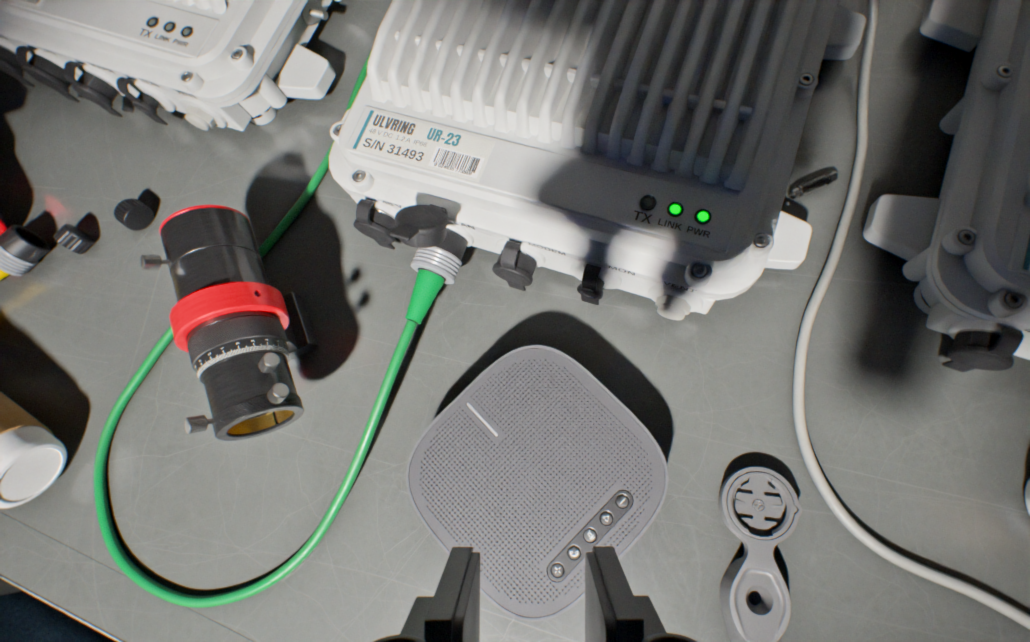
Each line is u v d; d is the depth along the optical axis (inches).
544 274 13.47
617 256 11.25
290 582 12.21
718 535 11.44
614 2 11.18
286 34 14.46
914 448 11.44
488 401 11.53
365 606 11.89
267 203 14.99
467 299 13.53
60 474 13.56
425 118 12.01
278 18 14.13
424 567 11.96
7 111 17.05
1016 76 10.84
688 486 11.76
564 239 11.49
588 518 10.68
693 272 10.66
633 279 11.62
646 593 11.31
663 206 10.73
